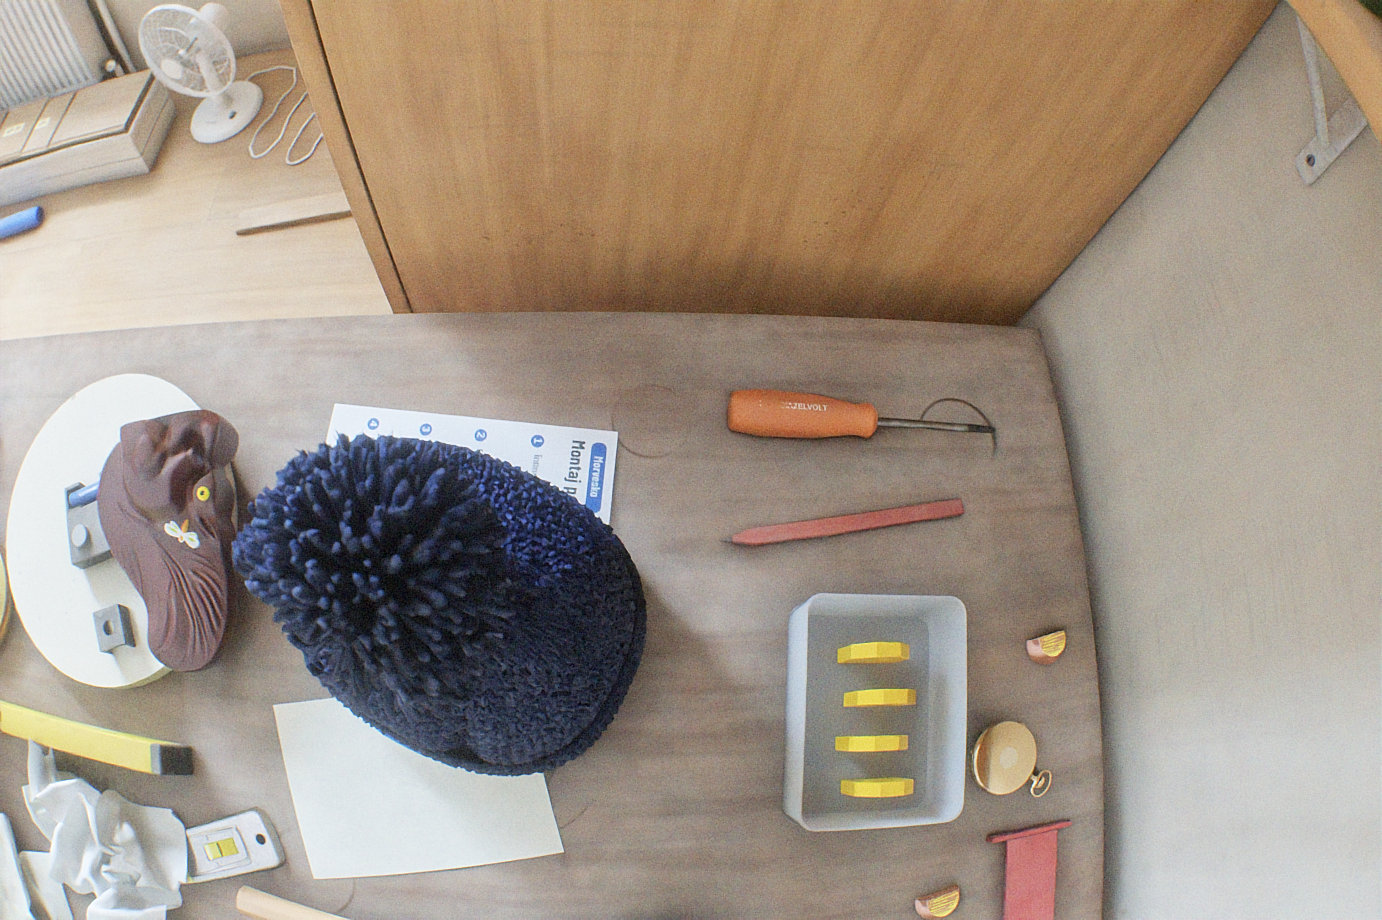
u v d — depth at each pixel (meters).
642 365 0.568
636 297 0.652
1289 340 0.357
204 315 1.342
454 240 0.557
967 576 0.535
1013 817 0.471
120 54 1.475
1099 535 0.575
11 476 0.468
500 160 0.477
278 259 1.404
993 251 0.594
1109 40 0.367
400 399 0.538
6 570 0.426
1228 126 0.387
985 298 0.666
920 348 0.600
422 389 0.543
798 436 0.547
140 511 0.415
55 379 0.506
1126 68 0.387
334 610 0.216
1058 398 0.645
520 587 0.313
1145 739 0.479
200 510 0.430
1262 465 0.385
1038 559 0.546
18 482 0.449
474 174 0.488
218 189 1.456
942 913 0.429
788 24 0.380
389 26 0.357
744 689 0.491
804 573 0.525
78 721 0.410
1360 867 0.228
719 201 0.533
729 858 0.448
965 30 0.377
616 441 0.543
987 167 0.494
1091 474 0.591
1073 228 0.558
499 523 0.295
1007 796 0.477
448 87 0.409
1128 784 0.489
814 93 0.433
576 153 0.478
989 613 0.527
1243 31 0.333
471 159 0.473
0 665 0.408
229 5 1.454
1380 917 0.194
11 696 0.401
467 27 0.367
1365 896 0.214
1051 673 0.514
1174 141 0.450
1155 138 0.446
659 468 0.541
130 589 0.439
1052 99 0.424
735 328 0.588
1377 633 0.269
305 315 1.366
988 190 0.519
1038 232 0.566
